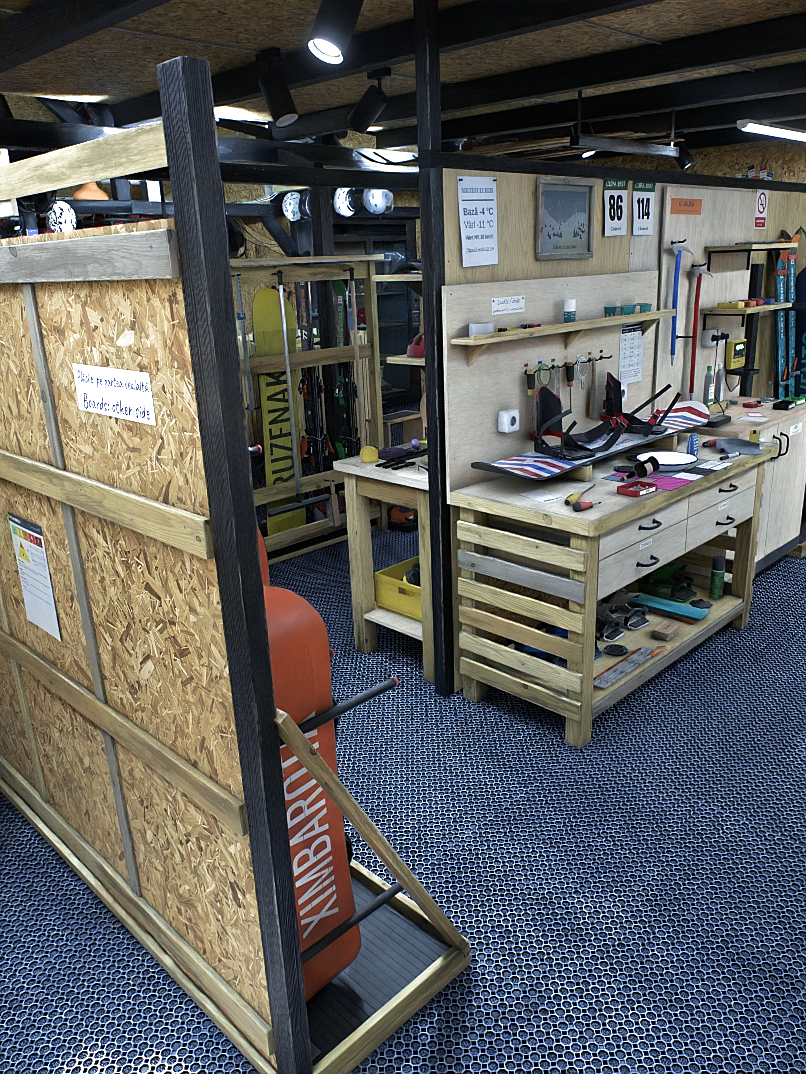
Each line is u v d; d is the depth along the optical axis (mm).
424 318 2934
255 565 1368
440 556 3191
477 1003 2004
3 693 2547
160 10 2905
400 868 1787
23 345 1739
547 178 3148
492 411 3183
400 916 2222
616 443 3423
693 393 4330
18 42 2930
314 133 5169
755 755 2931
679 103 4466
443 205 2822
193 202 1173
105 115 6681
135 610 1680
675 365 4133
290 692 1597
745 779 2803
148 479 1491
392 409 10076
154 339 1349
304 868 1761
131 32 3182
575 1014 1964
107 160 1310
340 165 5817
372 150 5989
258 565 1372
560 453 3171
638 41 3529
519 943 2167
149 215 7478
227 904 1732
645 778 2825
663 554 3160
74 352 1573
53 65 3698
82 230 1427
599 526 2705
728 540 3900
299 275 4660
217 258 1205
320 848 1782
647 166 7674
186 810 1759
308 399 5001
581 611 2842
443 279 2892
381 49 3217
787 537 4560
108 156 1304
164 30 3166
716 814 2630
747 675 3488
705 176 4020
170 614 1569
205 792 1626
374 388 5235
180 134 1154
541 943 2171
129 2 2399
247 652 1397
